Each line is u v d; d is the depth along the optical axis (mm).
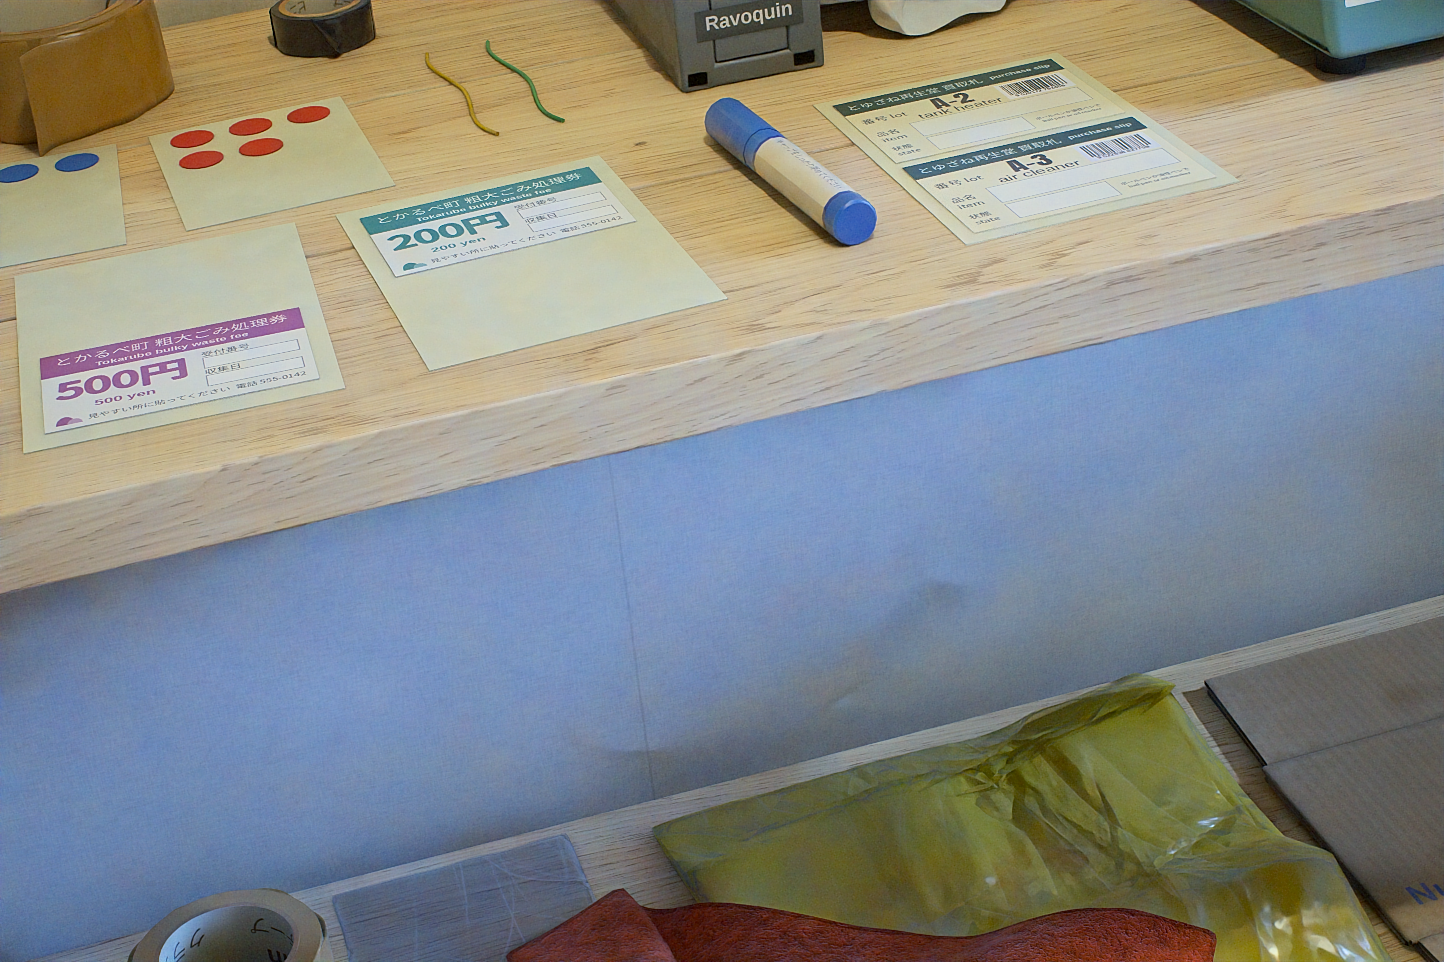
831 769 1660
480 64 1249
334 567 1535
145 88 1232
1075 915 1442
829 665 1676
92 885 1587
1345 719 1637
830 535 1629
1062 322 994
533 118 1180
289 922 1491
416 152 1157
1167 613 1739
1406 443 1733
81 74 1198
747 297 995
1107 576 1710
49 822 1557
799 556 1630
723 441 1575
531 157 1139
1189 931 1430
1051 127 1111
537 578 1580
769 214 1061
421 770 1619
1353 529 1754
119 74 1213
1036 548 1682
